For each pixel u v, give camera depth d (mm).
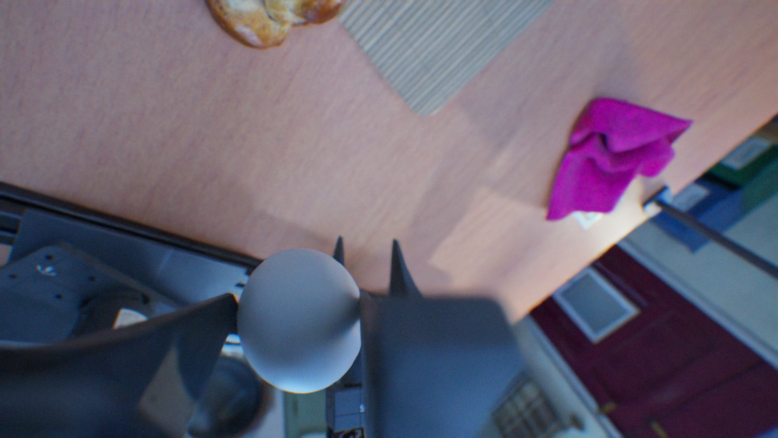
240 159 345
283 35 267
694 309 1744
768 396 1457
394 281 376
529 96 411
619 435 1763
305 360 134
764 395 1466
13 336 342
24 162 286
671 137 492
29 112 266
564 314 2230
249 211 388
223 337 139
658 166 512
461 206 500
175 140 313
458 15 319
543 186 531
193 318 115
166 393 102
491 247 594
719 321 1646
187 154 325
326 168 384
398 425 54
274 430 1344
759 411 1460
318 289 138
